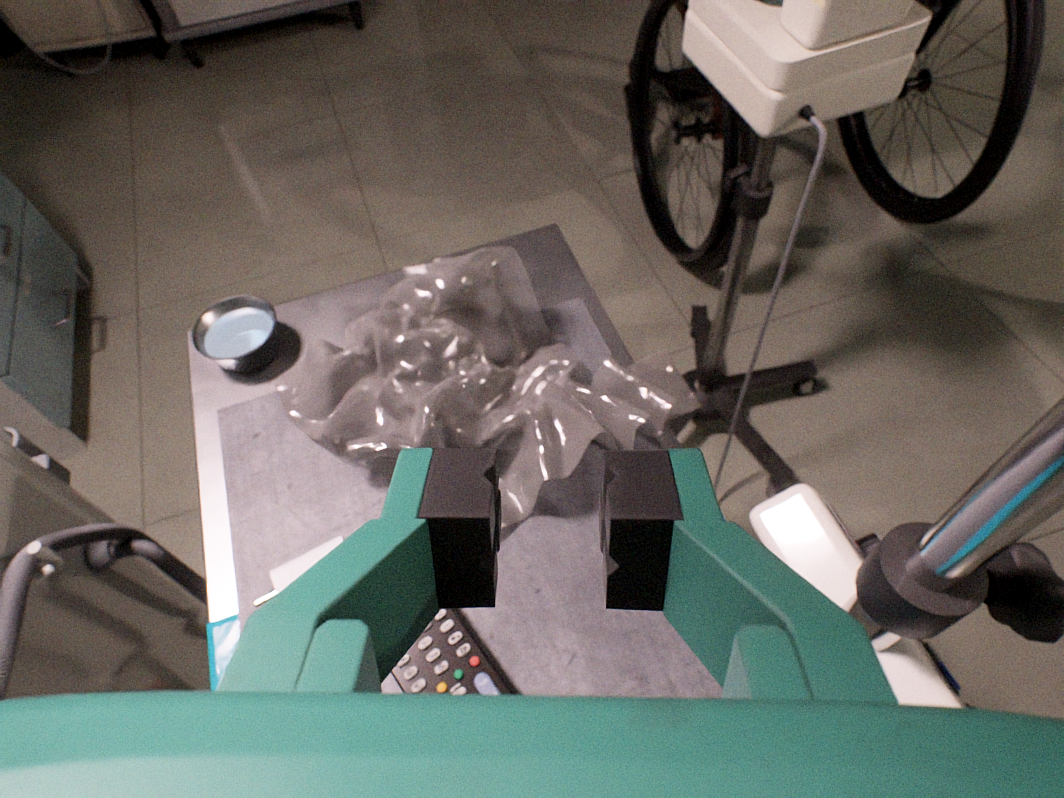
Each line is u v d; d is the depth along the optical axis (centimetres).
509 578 44.3
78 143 212.6
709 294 162.1
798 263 165.7
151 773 5.6
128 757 5.7
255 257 179.4
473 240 177.8
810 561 44.7
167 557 71.7
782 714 6.0
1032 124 187.3
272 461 50.4
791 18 69.9
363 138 205.1
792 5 69.2
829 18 67.0
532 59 222.7
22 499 61.4
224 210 190.8
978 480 28.7
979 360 146.9
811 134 192.5
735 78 77.0
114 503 141.3
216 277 176.2
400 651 9.5
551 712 6.0
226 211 190.5
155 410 153.8
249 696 6.3
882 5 68.0
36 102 225.4
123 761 5.7
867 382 145.6
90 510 73.0
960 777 5.5
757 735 5.8
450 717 6.0
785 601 7.8
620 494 9.5
